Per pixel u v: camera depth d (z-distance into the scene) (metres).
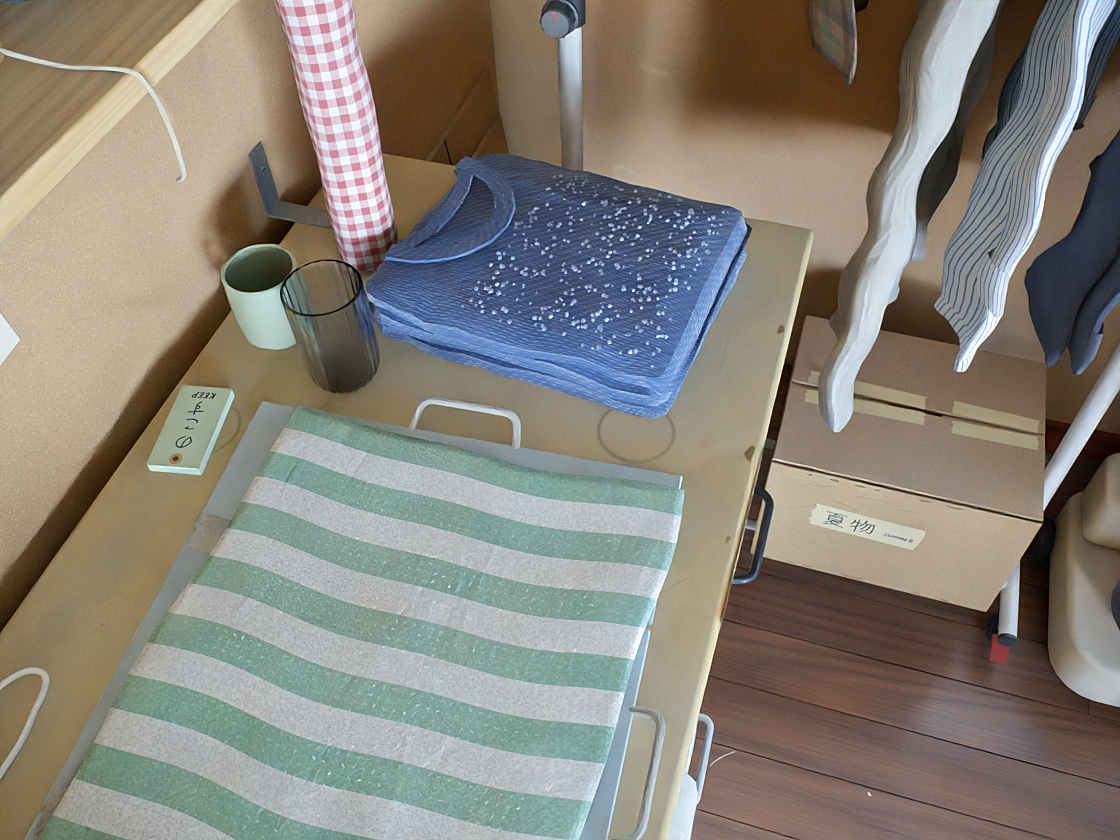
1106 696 1.426
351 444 0.807
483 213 0.905
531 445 0.814
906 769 1.432
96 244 0.777
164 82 0.811
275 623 0.711
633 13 1.402
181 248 0.884
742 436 0.813
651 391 0.801
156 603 0.728
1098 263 0.922
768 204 1.579
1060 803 1.393
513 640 0.696
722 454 0.802
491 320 0.827
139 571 0.751
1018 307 1.577
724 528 0.759
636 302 0.829
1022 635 1.556
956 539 1.376
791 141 1.479
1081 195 1.397
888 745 1.455
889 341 1.497
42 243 0.722
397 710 0.667
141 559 0.757
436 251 0.868
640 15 1.401
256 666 0.690
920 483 1.334
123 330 0.833
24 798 0.644
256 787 0.637
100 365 0.814
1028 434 1.385
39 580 0.749
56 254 0.738
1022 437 1.376
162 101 0.814
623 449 0.809
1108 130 1.313
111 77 0.504
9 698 0.689
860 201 1.521
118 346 0.831
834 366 1.067
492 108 1.522
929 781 1.420
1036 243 1.479
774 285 0.922
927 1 0.844
